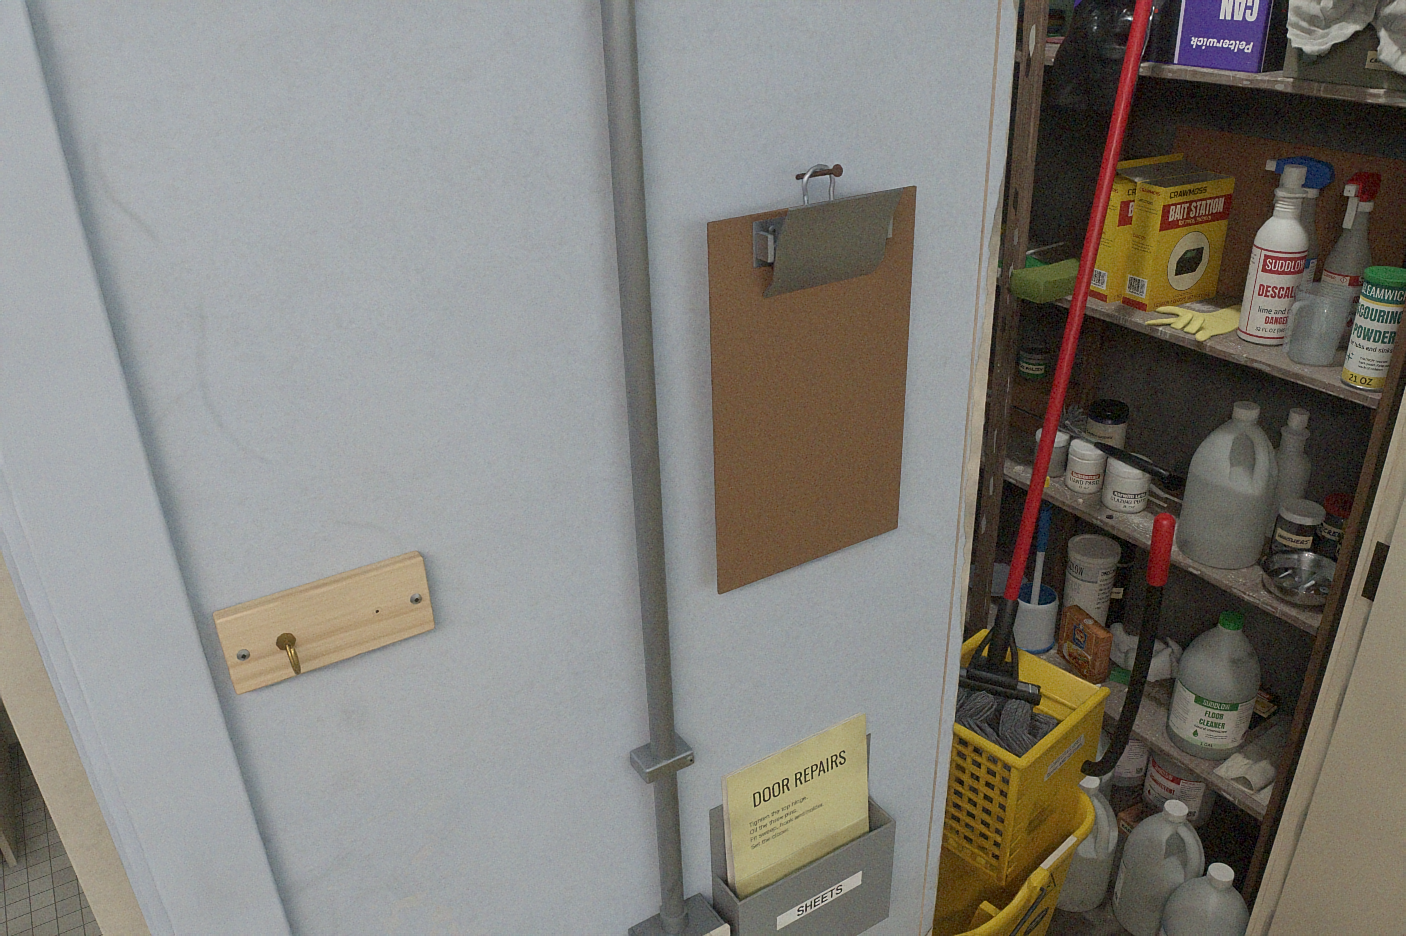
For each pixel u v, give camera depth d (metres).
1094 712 1.886
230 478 0.551
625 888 0.833
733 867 0.883
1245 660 2.057
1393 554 1.389
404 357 0.578
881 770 0.956
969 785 1.854
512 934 0.785
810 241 0.646
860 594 0.850
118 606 0.531
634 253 0.600
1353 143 1.832
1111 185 1.719
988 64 0.718
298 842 0.656
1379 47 1.455
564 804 0.764
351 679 0.634
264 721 0.613
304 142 0.510
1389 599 1.406
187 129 0.481
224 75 0.480
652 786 0.805
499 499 0.642
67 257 0.462
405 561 0.612
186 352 0.517
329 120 0.512
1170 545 1.715
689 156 0.624
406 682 0.655
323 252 0.534
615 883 0.824
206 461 0.541
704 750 0.821
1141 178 1.964
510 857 0.755
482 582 0.658
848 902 0.934
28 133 0.437
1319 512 1.943
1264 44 1.659
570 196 0.594
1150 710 2.290
